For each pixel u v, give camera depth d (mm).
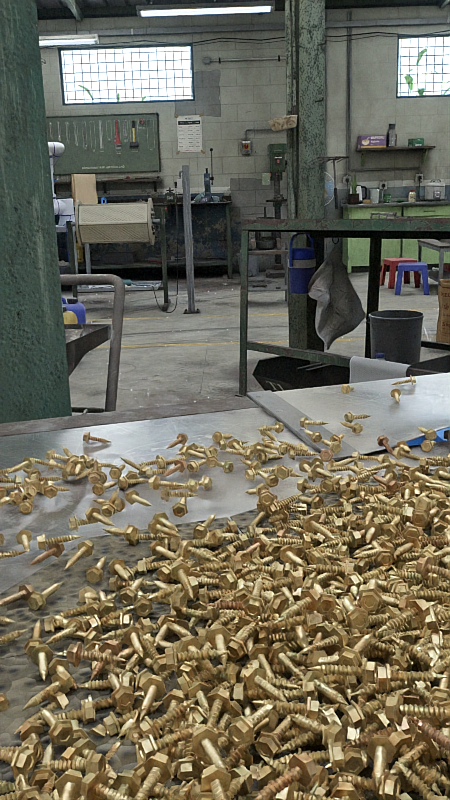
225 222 9820
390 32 9233
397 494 591
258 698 367
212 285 8788
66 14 9298
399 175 9657
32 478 679
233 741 317
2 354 1448
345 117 9485
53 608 481
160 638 428
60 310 1509
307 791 308
